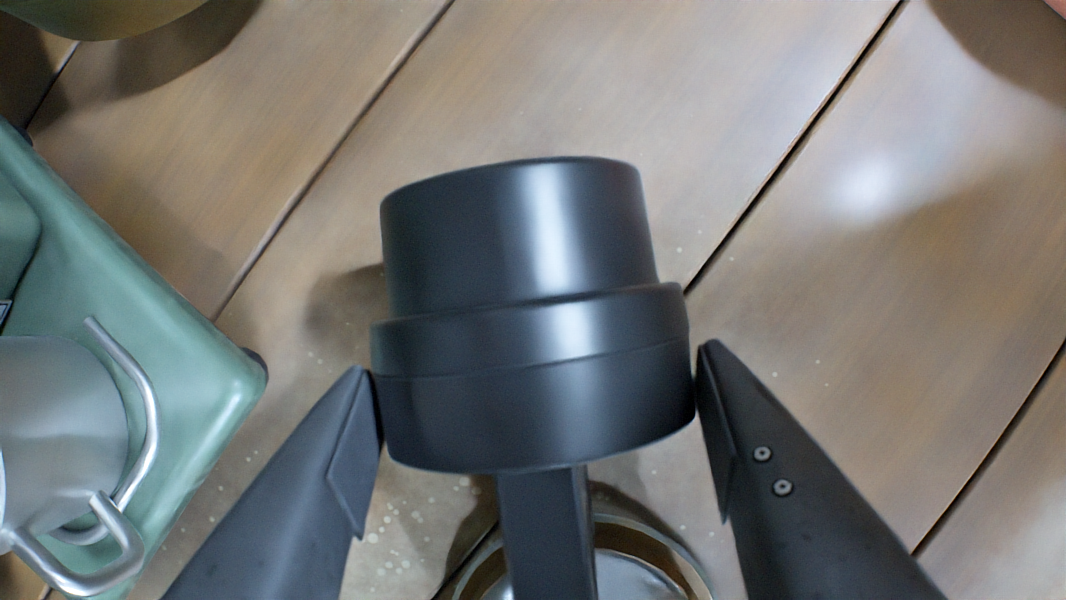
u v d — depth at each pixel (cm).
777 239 21.6
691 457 21.8
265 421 23.0
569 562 11.5
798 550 8.6
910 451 21.2
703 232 21.7
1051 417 20.7
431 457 11.5
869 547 8.4
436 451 11.4
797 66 21.4
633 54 21.9
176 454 20.2
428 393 11.4
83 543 20.3
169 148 23.3
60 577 15.0
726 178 21.7
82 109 23.6
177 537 23.4
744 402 11.3
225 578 9.2
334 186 22.7
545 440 10.8
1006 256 20.9
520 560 11.5
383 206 12.9
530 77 22.2
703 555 21.8
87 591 15.5
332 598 10.7
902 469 21.2
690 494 21.8
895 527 21.2
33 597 24.1
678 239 21.8
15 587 24.2
